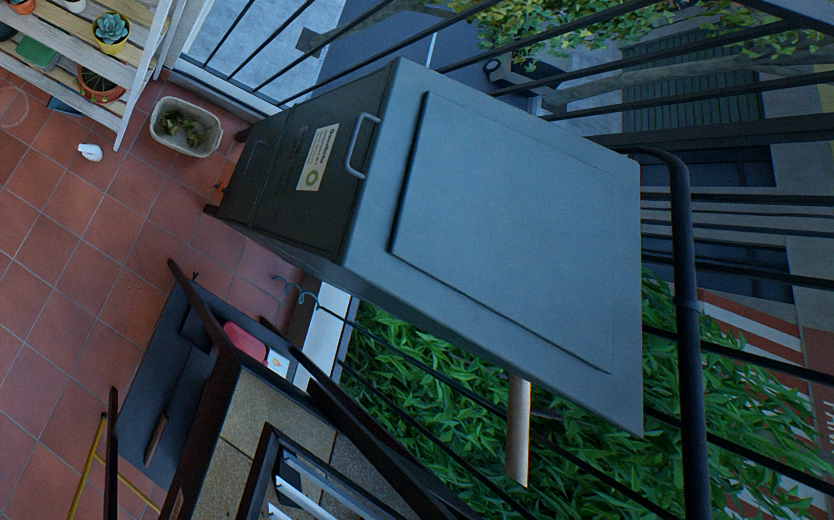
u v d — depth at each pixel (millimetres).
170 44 1092
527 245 437
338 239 467
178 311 920
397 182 473
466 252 433
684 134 523
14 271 1137
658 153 529
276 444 363
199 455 462
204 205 1217
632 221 455
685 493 378
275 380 497
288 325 1084
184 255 1157
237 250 1163
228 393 471
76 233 1181
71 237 1176
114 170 1261
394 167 480
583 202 456
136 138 1306
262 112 1226
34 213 1205
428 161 476
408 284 427
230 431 491
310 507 331
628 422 378
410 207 453
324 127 668
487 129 493
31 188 1236
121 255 1156
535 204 455
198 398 851
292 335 1048
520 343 404
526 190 462
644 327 473
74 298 1109
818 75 387
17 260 1149
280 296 1113
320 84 924
